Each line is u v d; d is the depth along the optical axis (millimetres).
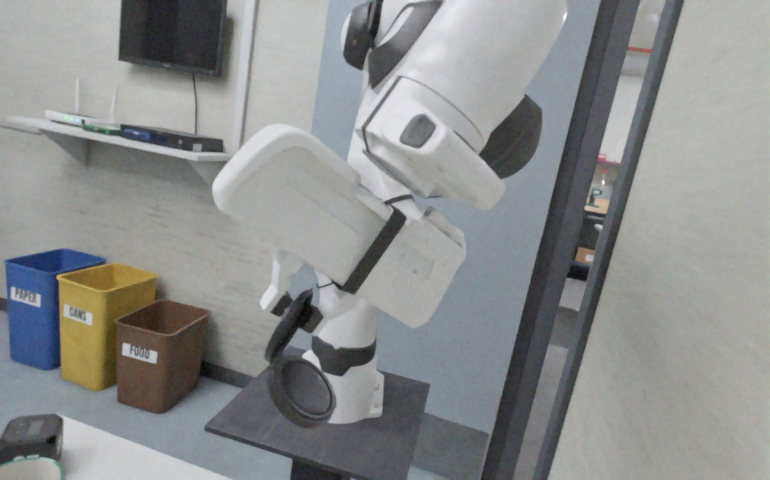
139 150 2100
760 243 310
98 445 669
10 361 2050
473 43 312
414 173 327
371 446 780
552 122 1504
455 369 1727
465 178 278
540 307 1645
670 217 480
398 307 371
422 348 1752
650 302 481
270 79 1886
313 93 1849
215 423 768
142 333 1803
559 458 705
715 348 336
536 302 1658
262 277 2042
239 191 293
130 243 2195
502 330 1655
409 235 356
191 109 2000
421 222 375
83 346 1914
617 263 633
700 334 363
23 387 1894
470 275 1657
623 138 5626
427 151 269
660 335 438
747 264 320
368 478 709
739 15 424
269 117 1913
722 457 298
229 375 2160
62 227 2285
